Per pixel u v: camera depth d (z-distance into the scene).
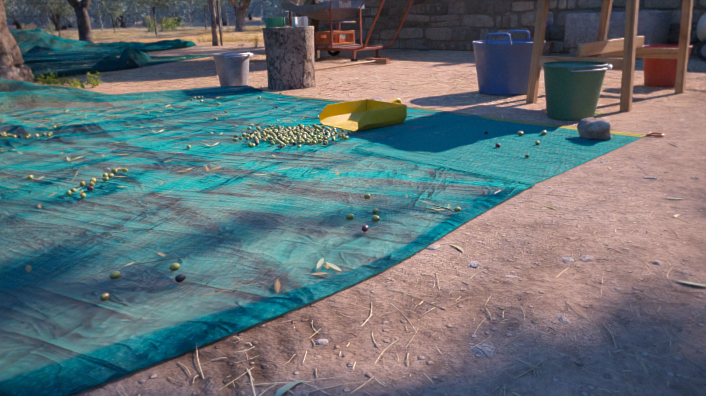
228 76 4.372
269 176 1.890
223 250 1.291
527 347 0.882
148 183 1.829
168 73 5.833
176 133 2.628
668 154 2.008
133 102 3.761
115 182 1.852
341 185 1.761
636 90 3.599
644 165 1.876
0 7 4.956
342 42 7.013
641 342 0.887
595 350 0.870
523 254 1.222
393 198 1.602
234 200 1.628
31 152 2.357
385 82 4.441
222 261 1.232
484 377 0.813
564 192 1.627
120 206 1.606
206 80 4.986
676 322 0.941
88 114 3.280
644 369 0.820
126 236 1.395
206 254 1.258
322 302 1.041
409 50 8.344
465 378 0.812
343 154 2.131
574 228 1.356
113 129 2.782
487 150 2.156
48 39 12.363
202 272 1.167
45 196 1.724
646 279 1.093
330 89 4.118
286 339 0.925
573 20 6.204
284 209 1.537
